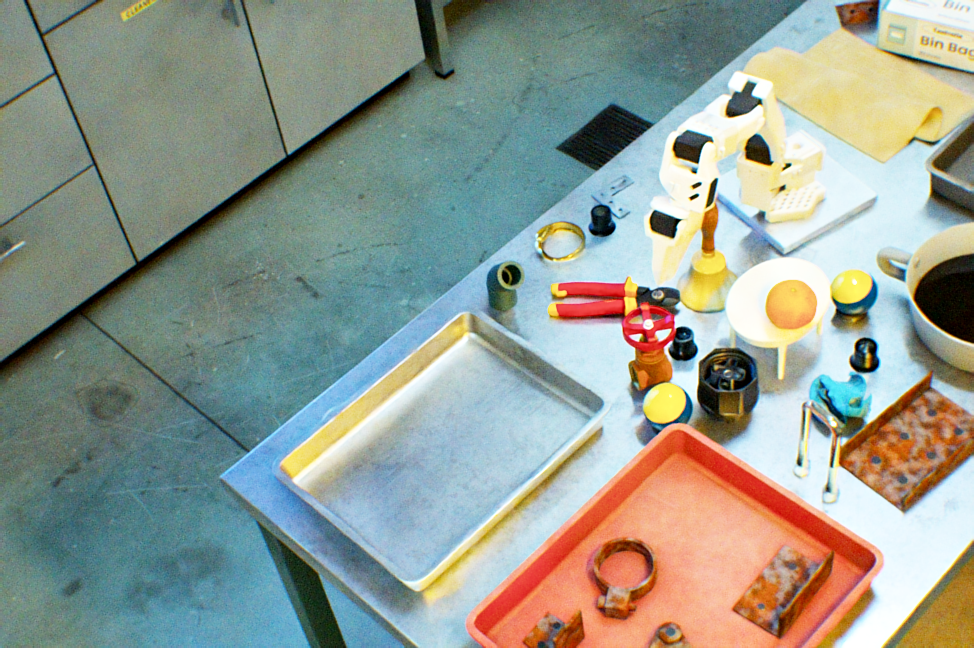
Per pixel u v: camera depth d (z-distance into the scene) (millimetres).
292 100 3227
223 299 3153
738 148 1791
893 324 1741
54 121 2782
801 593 1458
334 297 3117
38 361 3094
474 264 3133
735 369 1637
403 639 1545
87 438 2932
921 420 1638
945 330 1696
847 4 2106
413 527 1622
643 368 1690
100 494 2832
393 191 3322
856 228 1855
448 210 3257
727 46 3532
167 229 3139
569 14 3694
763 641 1476
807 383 1697
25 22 2628
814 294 1630
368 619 2571
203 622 2607
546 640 1501
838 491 1574
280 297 3136
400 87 3575
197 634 2591
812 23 2148
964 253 1771
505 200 3257
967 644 2161
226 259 3237
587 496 1627
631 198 1942
